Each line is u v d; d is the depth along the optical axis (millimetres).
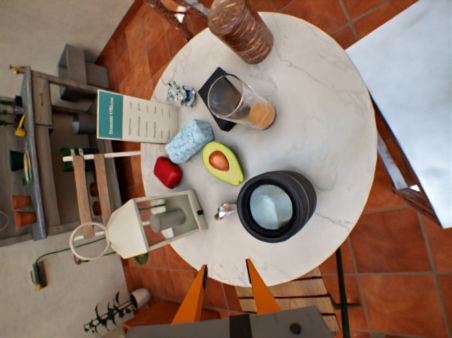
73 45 2051
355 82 286
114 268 2136
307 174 340
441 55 338
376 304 857
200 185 493
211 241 483
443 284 711
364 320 888
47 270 1656
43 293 1588
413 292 772
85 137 2237
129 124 437
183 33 1223
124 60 2070
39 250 1648
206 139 428
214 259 481
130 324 1500
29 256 1581
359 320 901
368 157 284
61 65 2128
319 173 328
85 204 871
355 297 910
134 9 1855
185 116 510
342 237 312
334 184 315
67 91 1992
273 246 387
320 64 313
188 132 429
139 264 2116
